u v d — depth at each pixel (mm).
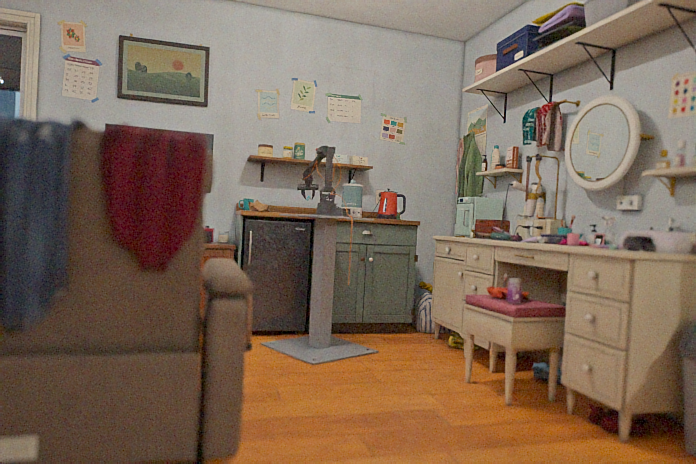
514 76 3241
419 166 4192
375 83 4057
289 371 2642
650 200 2424
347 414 2089
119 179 1284
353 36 3991
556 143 2986
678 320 1985
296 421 1986
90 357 1362
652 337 1950
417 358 3054
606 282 2023
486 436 1944
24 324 1278
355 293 3582
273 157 3624
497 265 2805
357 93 4016
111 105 3509
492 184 3758
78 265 1349
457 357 3132
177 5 3610
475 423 2070
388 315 3653
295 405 2158
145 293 1417
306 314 3575
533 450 1841
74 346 1398
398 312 3682
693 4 2131
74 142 1289
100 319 1398
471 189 3819
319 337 3088
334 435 1874
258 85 3792
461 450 1807
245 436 1823
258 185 3818
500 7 3578
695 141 2216
